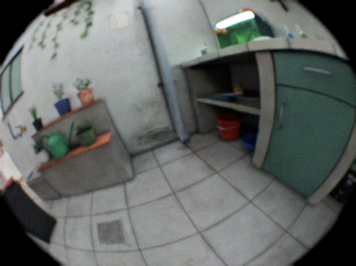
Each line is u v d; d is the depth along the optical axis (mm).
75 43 460
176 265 185
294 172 349
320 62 98
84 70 620
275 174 476
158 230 386
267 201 383
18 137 397
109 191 663
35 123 445
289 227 179
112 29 543
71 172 543
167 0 512
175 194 595
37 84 420
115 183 711
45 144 517
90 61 609
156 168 842
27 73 281
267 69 333
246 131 1045
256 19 280
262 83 394
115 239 312
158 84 894
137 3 451
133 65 770
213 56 548
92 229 345
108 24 498
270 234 207
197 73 903
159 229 391
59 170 496
